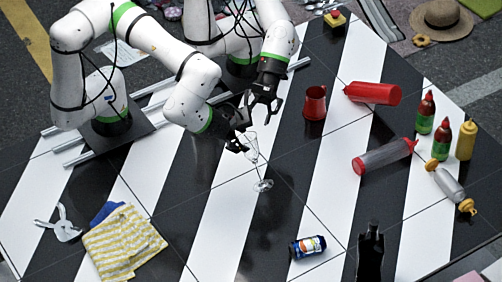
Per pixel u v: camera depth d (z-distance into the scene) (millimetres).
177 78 3098
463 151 3581
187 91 3067
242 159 3628
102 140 3661
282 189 3527
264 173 3580
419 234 3384
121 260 3257
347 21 4178
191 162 3618
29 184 3546
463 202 3412
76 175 3575
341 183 3546
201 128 3144
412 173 3578
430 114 3624
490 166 3601
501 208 3463
